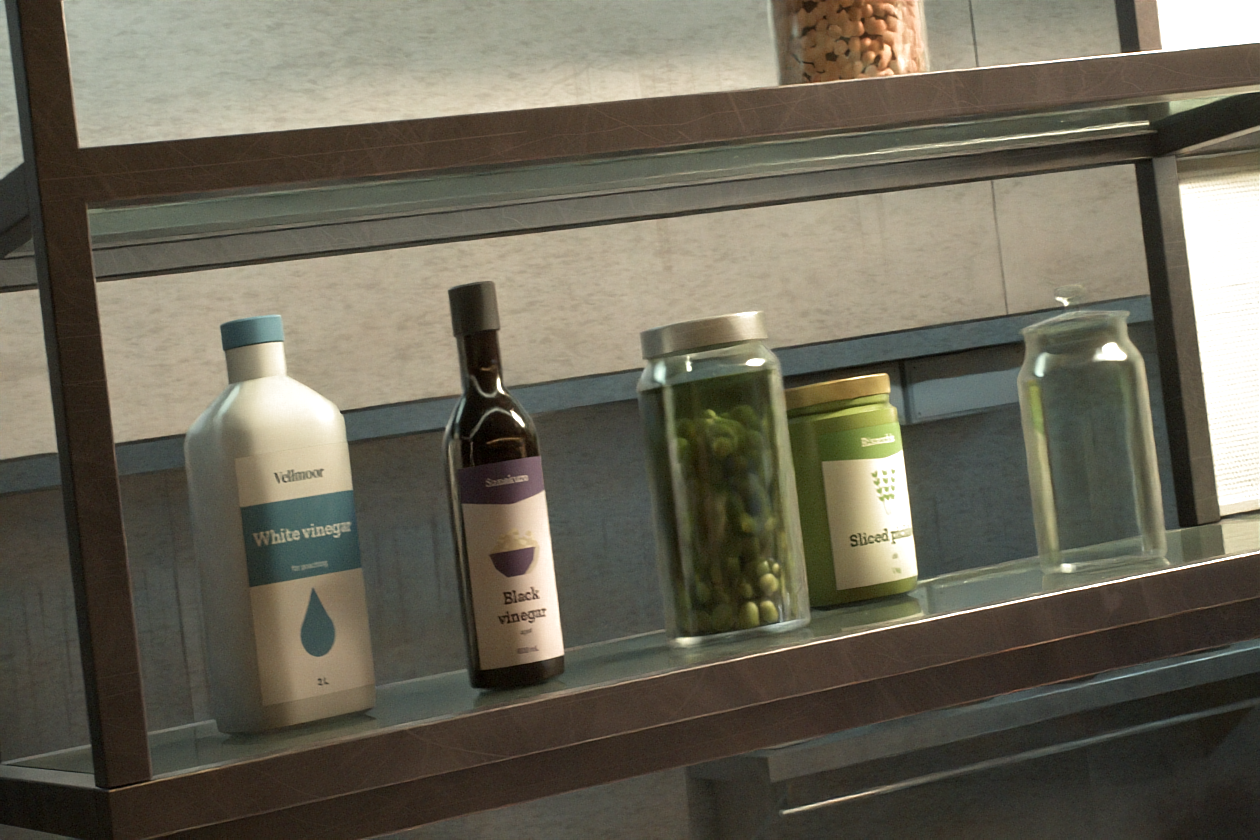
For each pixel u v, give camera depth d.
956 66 3.516
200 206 3.015
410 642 4.379
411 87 3.148
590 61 3.262
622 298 3.258
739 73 3.360
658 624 4.595
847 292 3.411
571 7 3.256
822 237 3.399
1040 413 5.006
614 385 4.409
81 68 2.964
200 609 4.217
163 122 3.003
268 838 1.632
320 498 1.785
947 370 4.783
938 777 4.512
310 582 1.776
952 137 3.505
